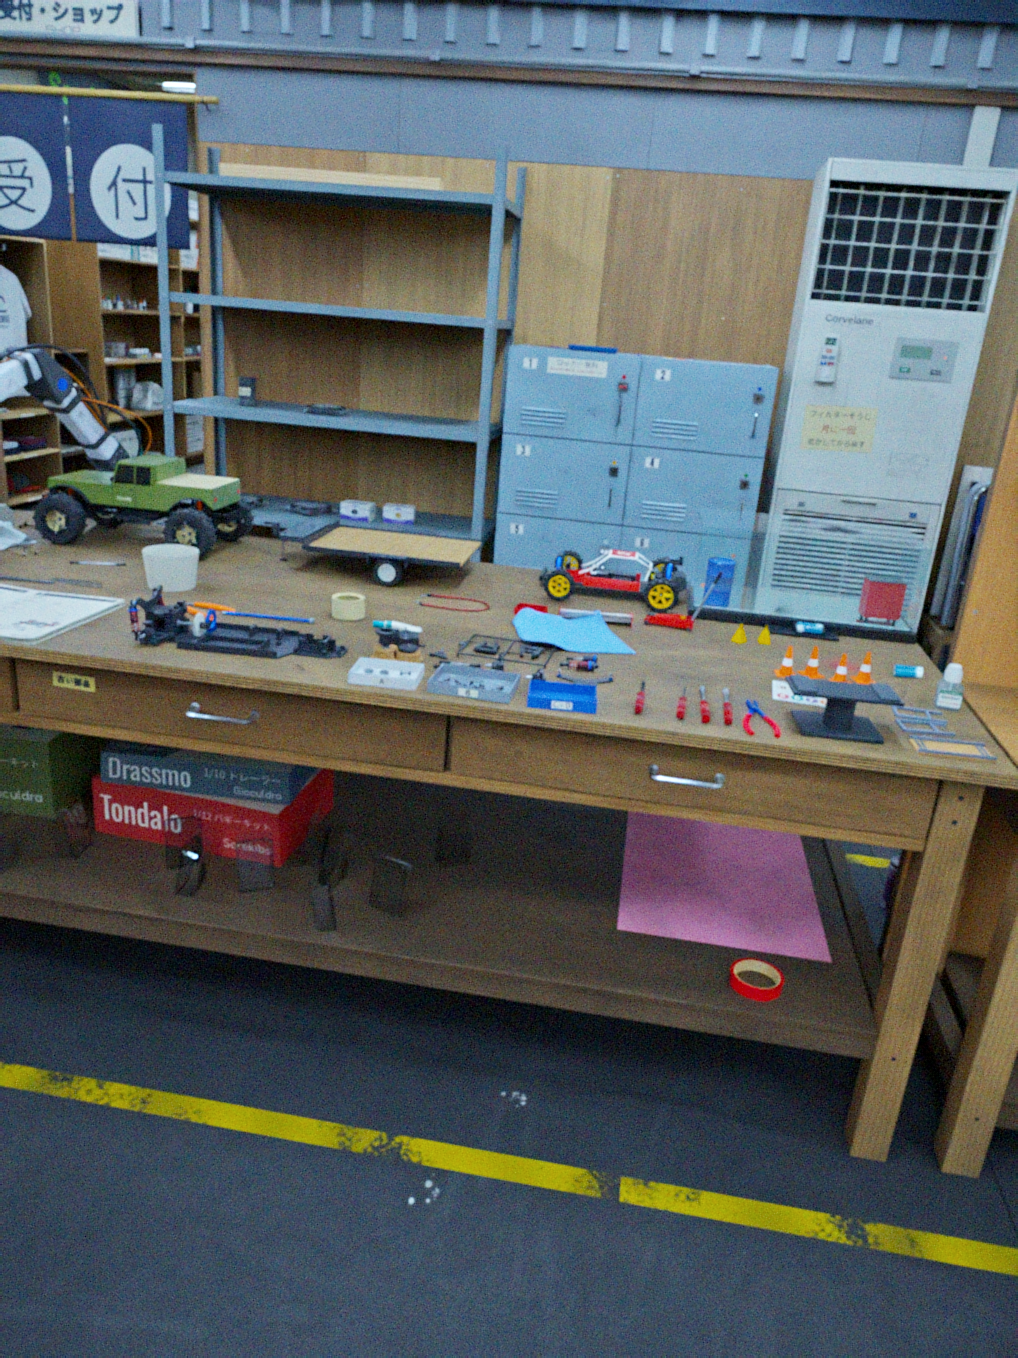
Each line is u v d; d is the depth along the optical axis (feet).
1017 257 11.216
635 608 6.725
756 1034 5.354
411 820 7.006
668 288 11.878
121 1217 4.763
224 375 13.045
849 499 11.264
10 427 19.740
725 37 10.957
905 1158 5.497
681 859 6.780
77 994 6.233
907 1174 5.391
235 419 13.215
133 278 23.789
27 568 6.481
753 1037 5.363
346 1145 5.278
